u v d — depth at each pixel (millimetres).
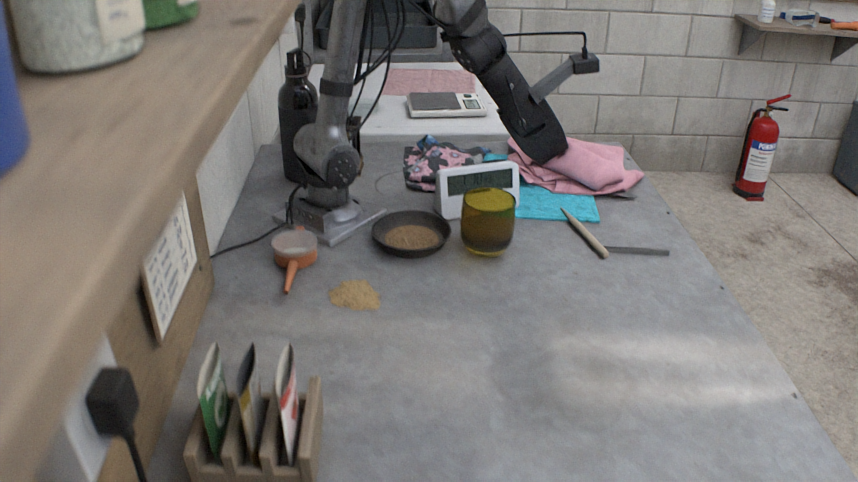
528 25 2822
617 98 2989
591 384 726
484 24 1006
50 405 142
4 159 224
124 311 588
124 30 341
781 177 3125
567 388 722
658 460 625
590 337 798
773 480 590
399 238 1001
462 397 715
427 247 946
